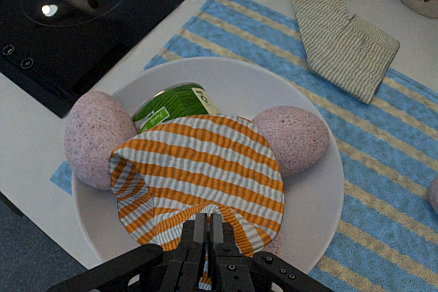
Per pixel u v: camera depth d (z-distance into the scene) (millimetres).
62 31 398
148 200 286
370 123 362
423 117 371
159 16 415
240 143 242
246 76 335
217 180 230
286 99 326
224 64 332
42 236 1145
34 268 1092
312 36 403
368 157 343
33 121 345
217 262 150
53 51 383
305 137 258
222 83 341
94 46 388
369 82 363
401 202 323
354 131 356
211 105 276
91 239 248
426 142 356
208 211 209
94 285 125
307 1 438
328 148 299
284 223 296
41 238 1141
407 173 337
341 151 345
